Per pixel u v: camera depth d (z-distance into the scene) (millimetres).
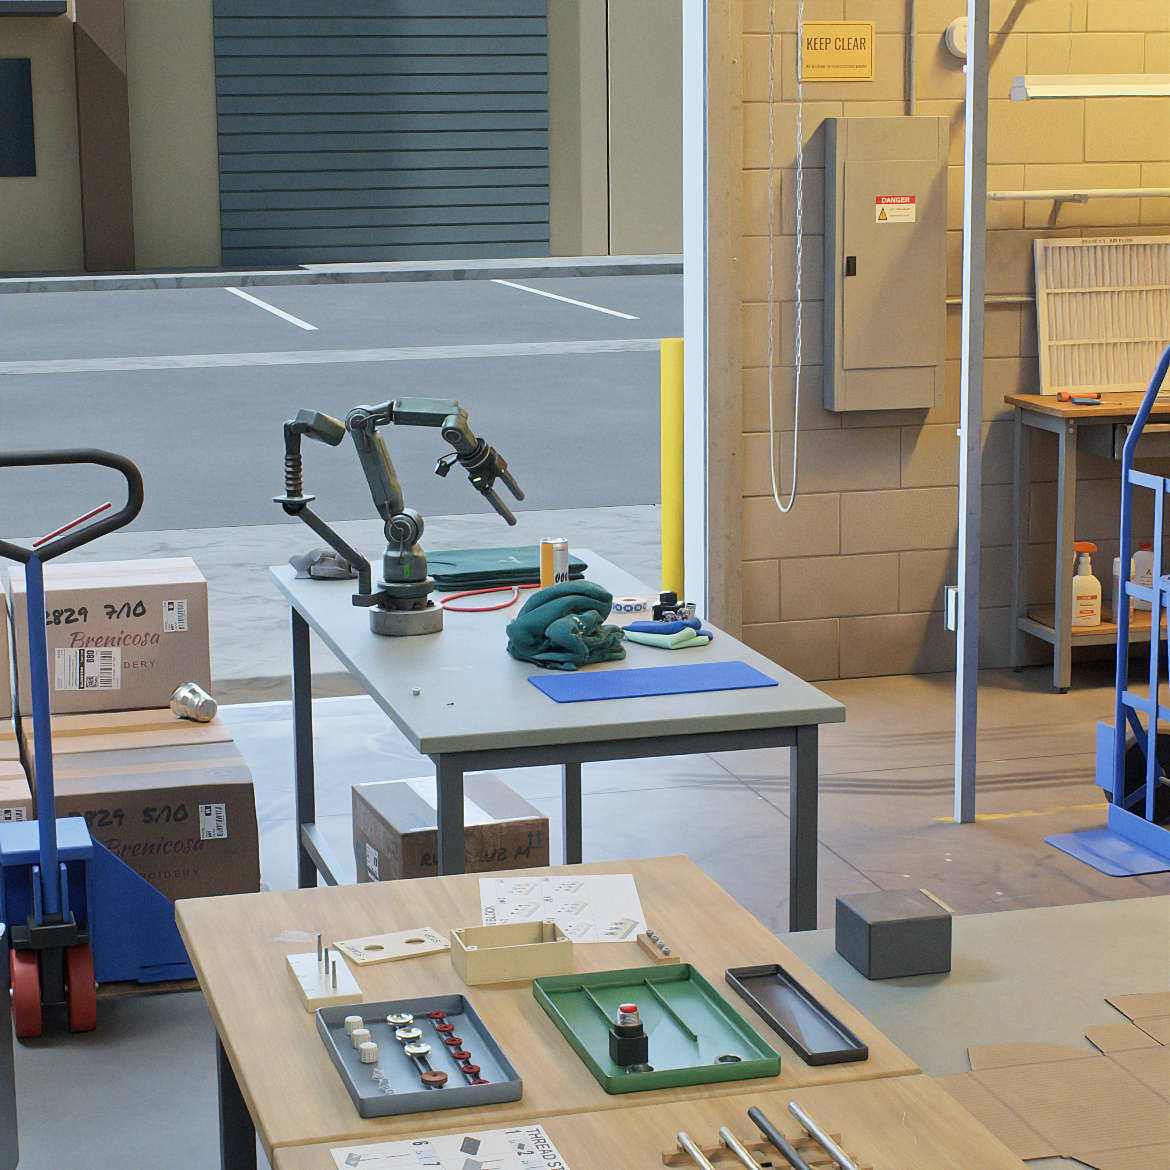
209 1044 5177
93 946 5407
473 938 2898
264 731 7740
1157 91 7875
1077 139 8230
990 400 8309
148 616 6146
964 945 3313
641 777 7172
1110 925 3386
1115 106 8243
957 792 6692
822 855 6419
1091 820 6702
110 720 6074
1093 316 8299
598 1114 2464
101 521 4994
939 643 8414
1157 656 6331
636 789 7048
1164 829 6345
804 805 4578
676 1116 2457
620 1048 2572
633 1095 2510
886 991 3146
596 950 2937
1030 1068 2885
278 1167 2360
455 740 4353
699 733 4506
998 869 6288
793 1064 2586
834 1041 2639
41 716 5021
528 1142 2398
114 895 5399
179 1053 5130
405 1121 2452
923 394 8137
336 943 2958
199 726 6003
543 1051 2628
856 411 8195
